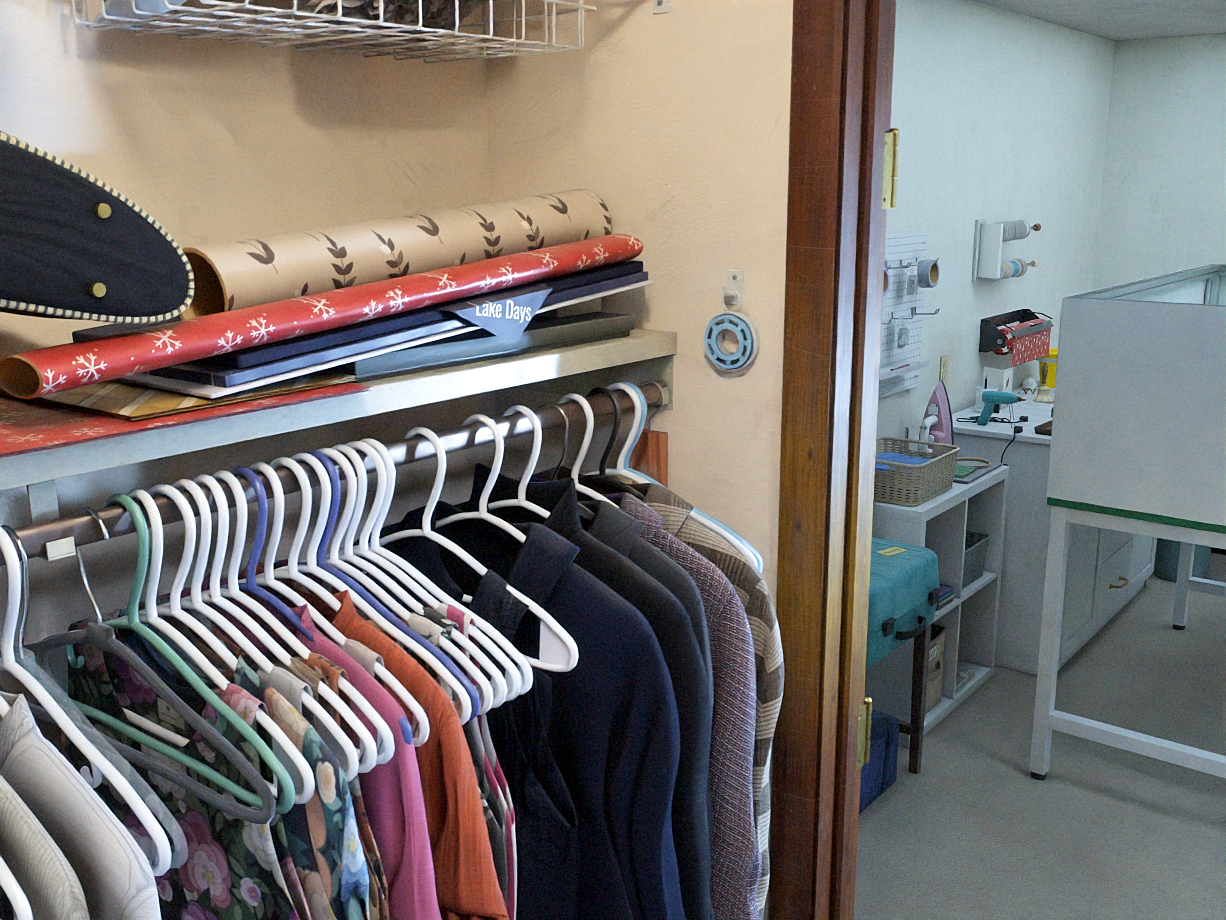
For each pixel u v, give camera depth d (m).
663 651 1.245
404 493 1.629
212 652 1.085
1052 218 5.314
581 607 1.219
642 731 1.203
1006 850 3.248
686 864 1.281
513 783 1.203
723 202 1.444
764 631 1.352
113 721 1.044
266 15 1.077
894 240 4.024
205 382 1.040
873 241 1.396
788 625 1.480
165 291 0.966
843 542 1.468
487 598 1.183
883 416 4.198
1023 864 3.181
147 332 0.975
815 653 1.470
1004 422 4.467
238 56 1.337
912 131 4.068
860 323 1.408
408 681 1.028
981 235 4.632
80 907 0.756
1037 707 3.586
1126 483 3.282
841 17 1.299
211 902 1.018
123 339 0.954
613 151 1.533
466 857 1.027
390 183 1.535
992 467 4.149
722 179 1.439
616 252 1.411
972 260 4.647
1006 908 2.990
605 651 1.205
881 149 1.380
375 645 1.049
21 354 0.906
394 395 1.156
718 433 1.511
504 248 1.373
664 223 1.504
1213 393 3.099
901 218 4.094
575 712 1.245
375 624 1.142
